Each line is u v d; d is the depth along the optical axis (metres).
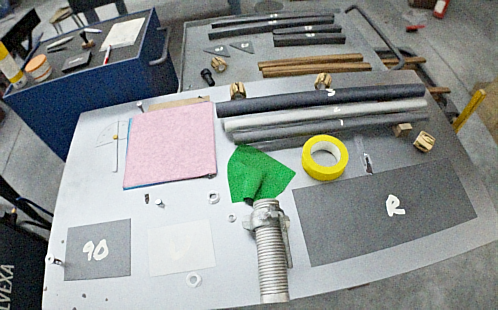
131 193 0.689
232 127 0.728
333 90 0.752
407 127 0.702
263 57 1.051
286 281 0.510
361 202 0.634
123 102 0.961
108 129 0.817
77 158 0.767
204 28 1.211
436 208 0.606
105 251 0.602
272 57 1.048
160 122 0.807
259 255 0.536
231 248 0.599
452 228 0.575
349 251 0.574
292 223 0.622
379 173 0.673
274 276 0.503
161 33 1.129
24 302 0.696
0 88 1.594
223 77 0.997
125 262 0.587
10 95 0.799
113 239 0.619
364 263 0.558
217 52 1.080
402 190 0.642
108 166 0.742
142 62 0.847
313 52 1.056
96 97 0.914
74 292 0.549
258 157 0.723
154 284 0.561
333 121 0.709
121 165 0.740
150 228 0.634
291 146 0.737
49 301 0.534
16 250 0.727
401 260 0.551
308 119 0.735
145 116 0.827
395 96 0.760
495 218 0.571
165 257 0.592
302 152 0.690
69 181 0.722
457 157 0.683
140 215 0.654
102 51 0.886
